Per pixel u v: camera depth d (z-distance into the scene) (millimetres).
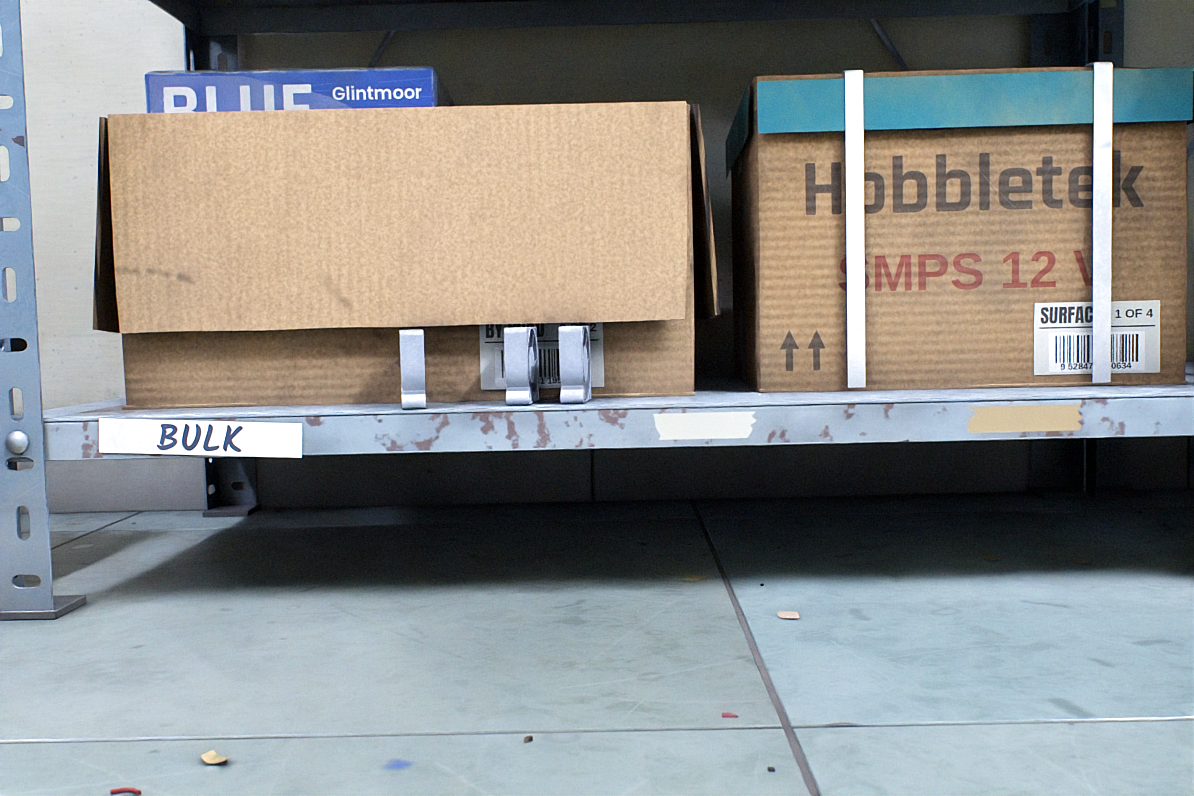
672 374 821
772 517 1086
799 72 1182
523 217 801
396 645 684
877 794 457
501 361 819
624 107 802
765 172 827
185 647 690
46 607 765
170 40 1186
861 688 586
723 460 1200
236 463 1199
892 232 827
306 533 1060
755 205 835
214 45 1171
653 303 803
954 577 825
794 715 549
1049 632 679
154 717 567
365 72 824
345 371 817
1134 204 818
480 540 1006
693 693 584
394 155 801
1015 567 852
